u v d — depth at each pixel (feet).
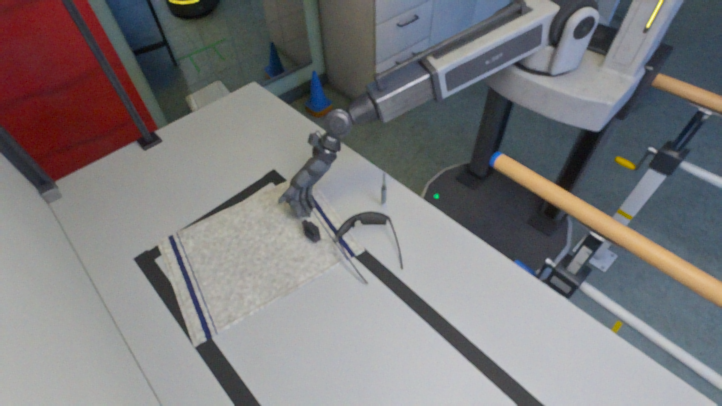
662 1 2.795
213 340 2.722
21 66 4.827
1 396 1.106
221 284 2.987
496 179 5.714
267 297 2.903
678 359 2.951
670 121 7.631
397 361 2.586
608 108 3.078
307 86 8.510
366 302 2.863
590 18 2.916
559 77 3.286
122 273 3.098
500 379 2.491
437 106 8.208
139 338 2.752
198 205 3.527
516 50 3.085
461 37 2.976
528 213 5.293
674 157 4.148
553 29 3.012
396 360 2.590
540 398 2.413
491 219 5.251
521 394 2.431
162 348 2.700
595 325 2.693
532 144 7.355
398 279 2.974
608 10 8.405
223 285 2.981
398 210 3.406
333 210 3.415
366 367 2.569
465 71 3.056
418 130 7.734
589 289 3.300
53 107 5.291
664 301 5.279
